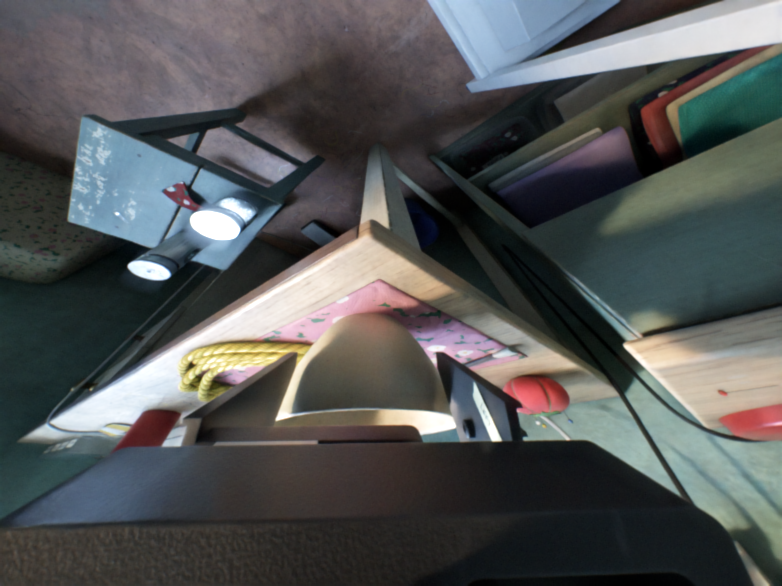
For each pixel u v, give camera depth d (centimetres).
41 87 64.5
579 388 32.0
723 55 35.9
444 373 11.5
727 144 20.5
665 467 24.8
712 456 28.0
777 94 31.1
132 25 56.4
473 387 8.4
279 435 5.6
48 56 60.0
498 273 58.9
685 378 14.3
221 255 52.6
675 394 17.3
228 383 27.2
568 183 43.9
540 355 23.4
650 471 29.7
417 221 96.9
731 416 22.4
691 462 28.5
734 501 25.4
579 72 30.9
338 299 15.8
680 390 16.2
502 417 6.5
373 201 30.1
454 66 63.2
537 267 59.7
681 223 18.4
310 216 96.8
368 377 10.9
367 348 12.6
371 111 70.3
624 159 41.0
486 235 79.7
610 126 43.8
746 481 25.8
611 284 18.3
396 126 73.4
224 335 19.0
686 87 35.6
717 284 14.8
